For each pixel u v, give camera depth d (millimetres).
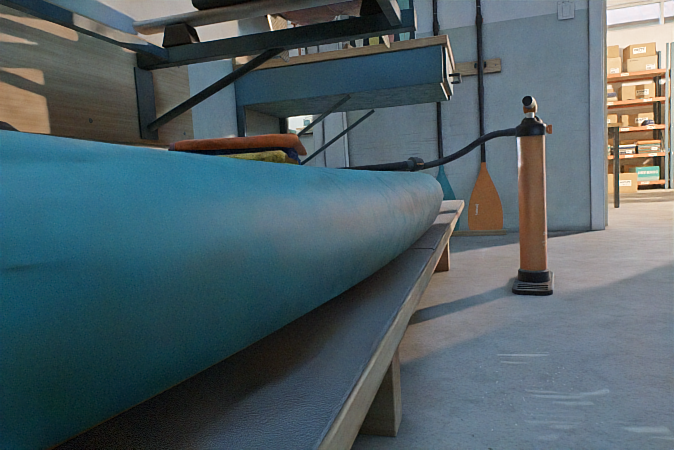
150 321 151
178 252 163
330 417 219
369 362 295
